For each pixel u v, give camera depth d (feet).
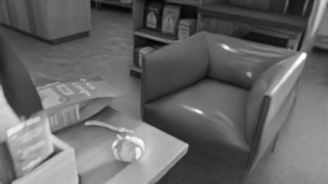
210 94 5.099
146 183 2.249
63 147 1.661
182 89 5.478
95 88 3.198
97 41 12.760
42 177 1.510
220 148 4.397
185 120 4.739
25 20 12.375
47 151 1.601
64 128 2.860
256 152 4.068
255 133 3.937
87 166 2.388
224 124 4.458
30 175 1.452
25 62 10.229
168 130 4.996
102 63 10.443
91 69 9.906
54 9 11.448
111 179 2.267
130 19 16.778
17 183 1.400
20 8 12.273
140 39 9.438
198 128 4.595
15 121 1.392
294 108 8.022
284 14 7.057
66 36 12.387
